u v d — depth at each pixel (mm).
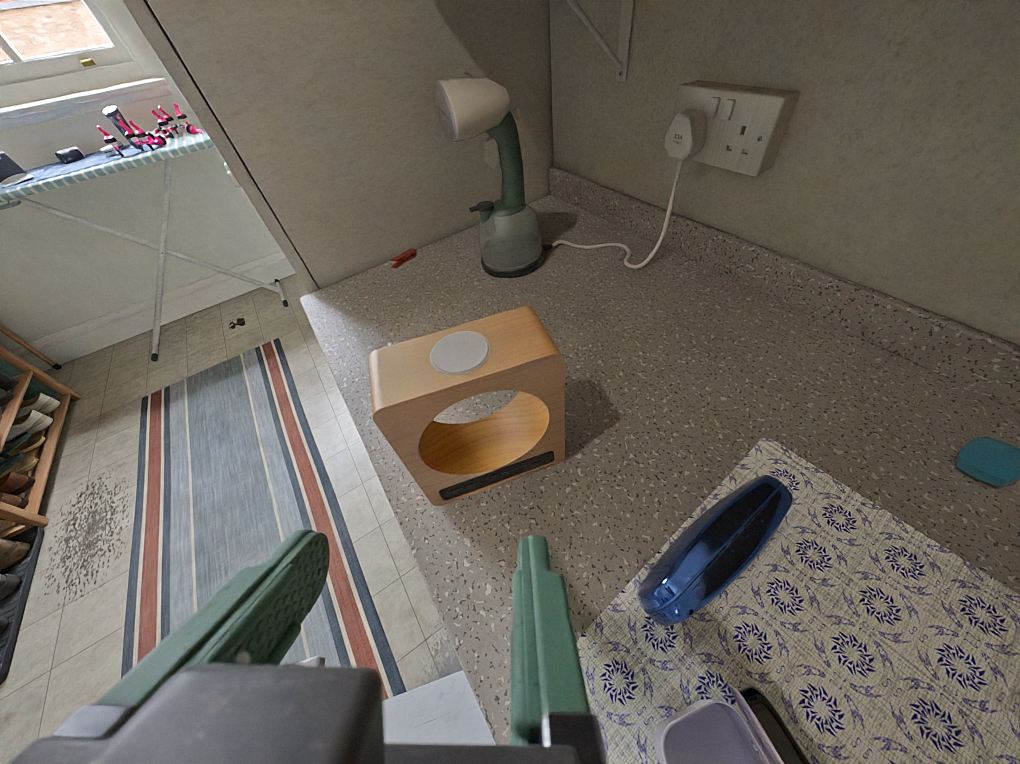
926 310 419
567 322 563
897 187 396
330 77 540
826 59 394
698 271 612
